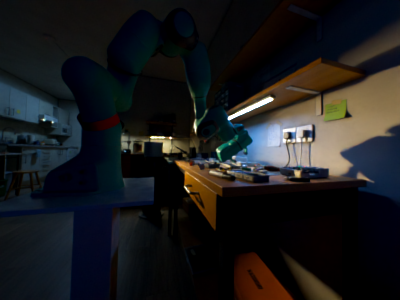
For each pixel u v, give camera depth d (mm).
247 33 1259
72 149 4518
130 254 1152
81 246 421
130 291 850
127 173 2543
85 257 424
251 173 463
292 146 804
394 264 450
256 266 710
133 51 455
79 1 1596
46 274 951
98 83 392
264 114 1025
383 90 483
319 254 655
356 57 552
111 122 450
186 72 599
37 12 1737
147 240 1337
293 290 772
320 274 649
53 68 2945
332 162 618
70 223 1608
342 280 521
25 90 3557
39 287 861
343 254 520
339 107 599
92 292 428
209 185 425
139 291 851
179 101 3364
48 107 3889
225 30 1696
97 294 432
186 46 505
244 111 952
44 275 943
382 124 483
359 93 541
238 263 726
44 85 3752
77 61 364
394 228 452
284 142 845
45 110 3790
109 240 443
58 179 387
